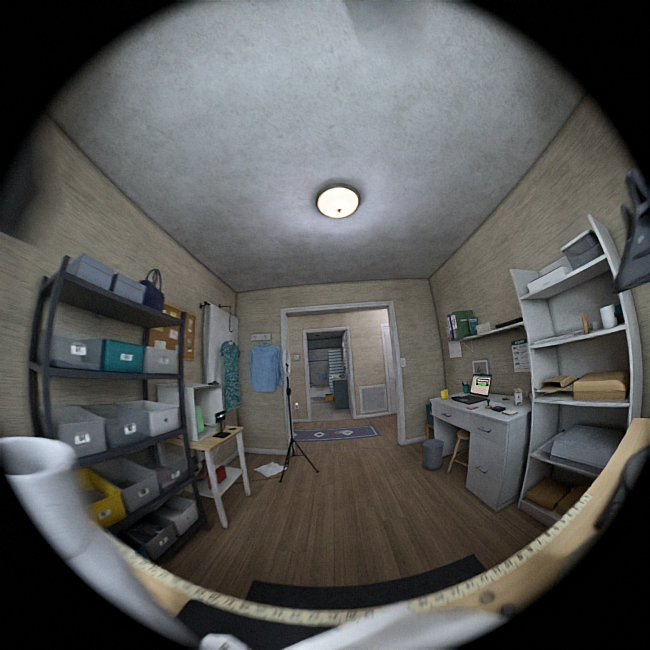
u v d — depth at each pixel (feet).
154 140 1.856
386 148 2.880
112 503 1.015
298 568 1.881
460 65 0.884
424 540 2.194
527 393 3.436
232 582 1.290
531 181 2.423
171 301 4.870
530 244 3.125
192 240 5.102
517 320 3.455
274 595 1.167
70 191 1.228
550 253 2.558
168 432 2.786
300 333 14.713
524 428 2.569
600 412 1.109
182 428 3.171
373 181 3.770
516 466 2.368
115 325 2.865
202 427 4.278
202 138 2.234
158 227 4.091
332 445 8.707
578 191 1.270
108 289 1.910
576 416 1.714
